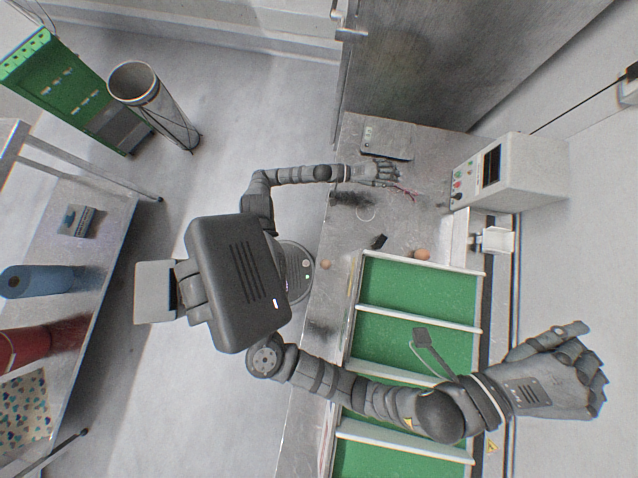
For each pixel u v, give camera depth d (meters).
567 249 0.614
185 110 1.746
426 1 0.635
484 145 0.827
